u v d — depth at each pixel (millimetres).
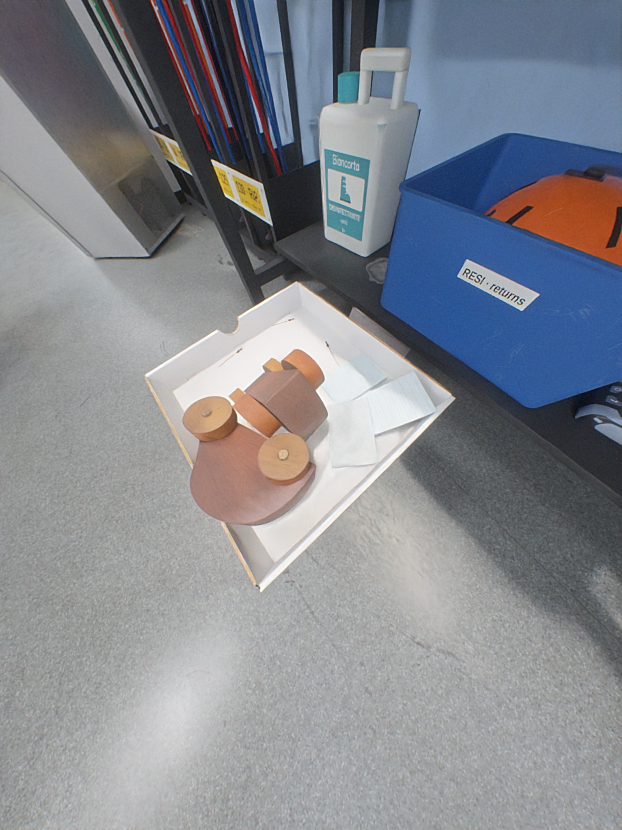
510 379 313
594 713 307
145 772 316
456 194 345
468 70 345
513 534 415
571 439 299
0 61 510
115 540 465
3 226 1340
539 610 363
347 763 306
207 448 210
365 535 435
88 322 814
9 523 499
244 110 428
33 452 579
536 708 315
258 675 355
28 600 427
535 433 308
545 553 397
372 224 456
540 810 275
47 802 309
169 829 291
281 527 251
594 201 211
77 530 480
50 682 369
